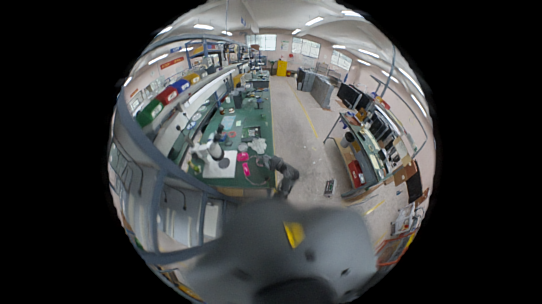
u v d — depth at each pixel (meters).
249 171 0.641
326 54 3.563
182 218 0.341
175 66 2.184
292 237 0.054
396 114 1.917
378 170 0.636
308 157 1.628
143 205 0.096
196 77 0.382
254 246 0.051
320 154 1.678
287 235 0.056
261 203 0.102
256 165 0.669
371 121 1.716
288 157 1.610
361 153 0.889
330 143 1.857
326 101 2.558
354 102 2.879
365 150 0.813
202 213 0.392
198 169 0.573
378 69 1.820
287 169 0.451
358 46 1.182
